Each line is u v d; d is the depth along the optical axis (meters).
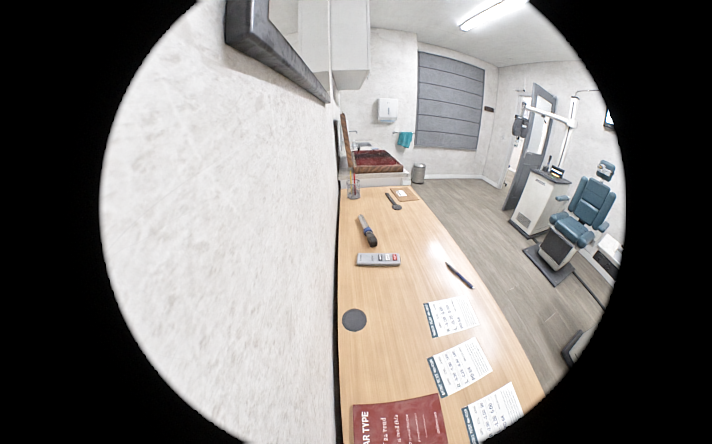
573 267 0.906
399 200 0.902
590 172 0.888
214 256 0.064
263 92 0.113
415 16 1.162
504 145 2.511
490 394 0.149
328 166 0.608
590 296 0.562
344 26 0.608
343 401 0.190
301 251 0.221
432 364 0.248
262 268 0.113
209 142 0.062
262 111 0.117
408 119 2.345
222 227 0.074
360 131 2.395
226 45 0.052
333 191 0.752
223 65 0.057
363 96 2.111
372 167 1.056
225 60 0.057
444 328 0.321
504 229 1.724
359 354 0.286
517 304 0.870
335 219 0.758
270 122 0.136
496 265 1.267
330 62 0.708
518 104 1.905
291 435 0.052
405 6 0.990
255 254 0.106
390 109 2.135
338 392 0.255
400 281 0.467
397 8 1.046
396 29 1.545
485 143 2.918
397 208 0.826
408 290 0.437
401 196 0.944
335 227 0.730
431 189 2.799
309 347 0.174
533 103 1.205
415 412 0.156
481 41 1.341
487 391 0.158
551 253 0.982
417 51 1.934
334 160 0.892
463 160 3.109
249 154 0.104
